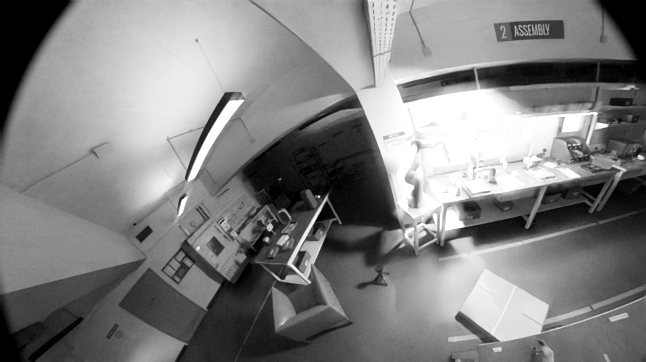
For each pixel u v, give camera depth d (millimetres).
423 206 1608
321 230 3099
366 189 4360
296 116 1739
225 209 4153
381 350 1169
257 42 567
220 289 3445
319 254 2974
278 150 5702
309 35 258
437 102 1187
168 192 2078
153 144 747
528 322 468
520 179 898
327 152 5454
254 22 368
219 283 3478
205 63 475
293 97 1540
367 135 4601
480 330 780
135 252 1257
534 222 934
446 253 1704
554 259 583
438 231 1736
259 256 2227
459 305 1114
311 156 5506
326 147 5314
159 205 2104
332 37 301
